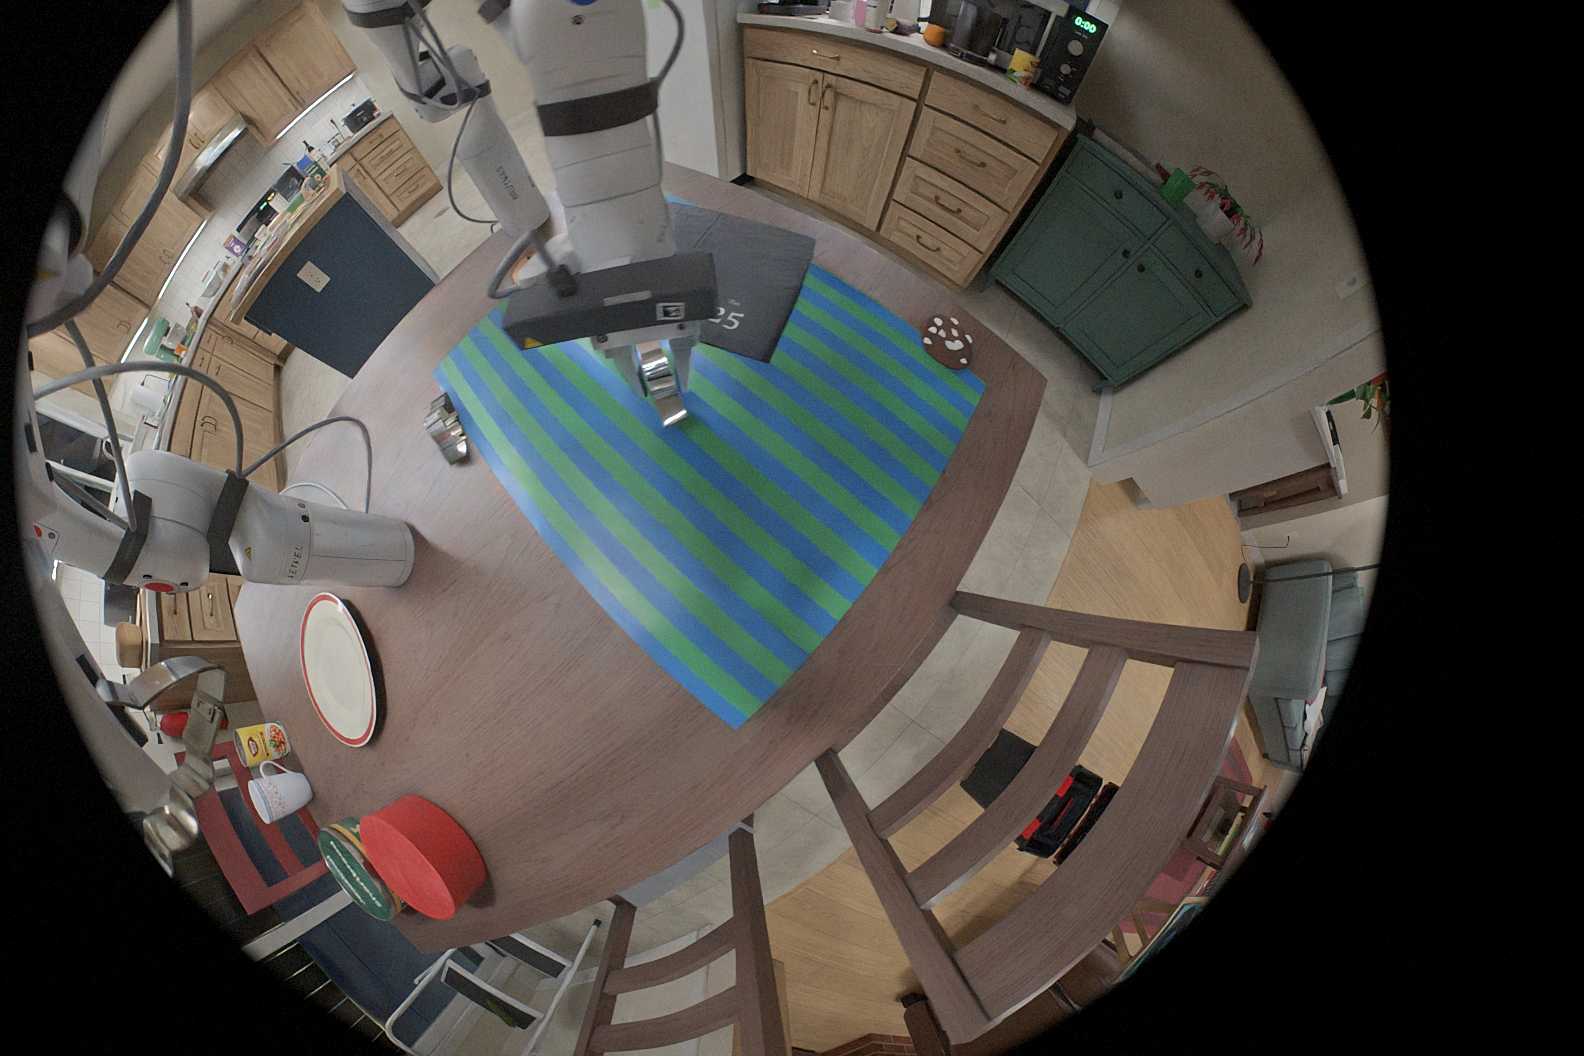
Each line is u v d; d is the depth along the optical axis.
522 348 0.190
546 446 0.361
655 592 0.302
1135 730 0.480
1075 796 0.303
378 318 1.028
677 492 0.331
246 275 0.597
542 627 0.299
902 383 0.344
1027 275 0.981
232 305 0.474
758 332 0.378
